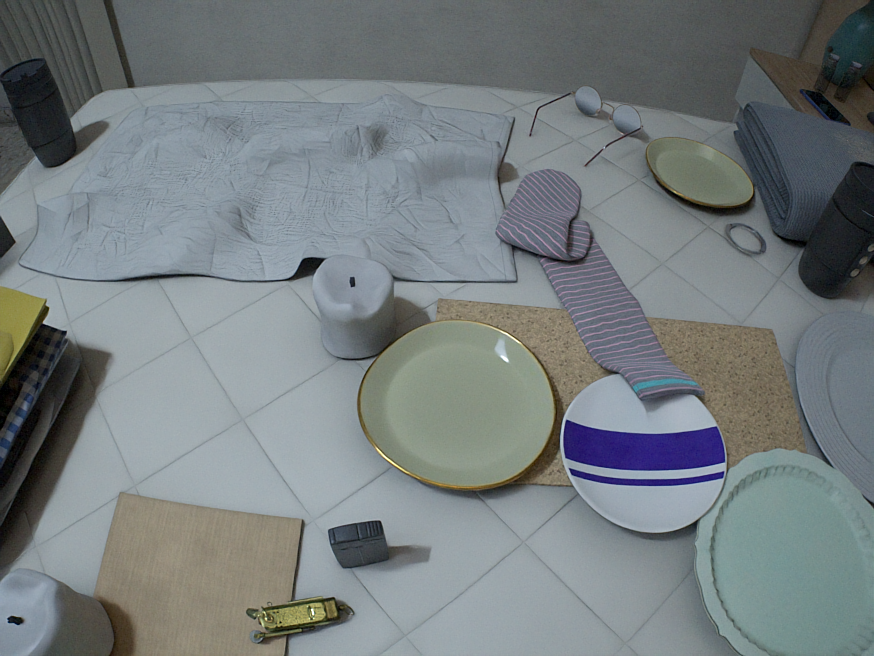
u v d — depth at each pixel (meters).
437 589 0.383
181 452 0.447
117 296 0.561
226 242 0.597
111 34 1.635
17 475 0.386
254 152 0.685
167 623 0.346
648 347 0.518
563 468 0.444
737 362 0.515
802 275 0.594
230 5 1.643
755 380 0.500
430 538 0.409
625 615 0.366
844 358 0.513
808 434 0.463
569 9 1.579
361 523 0.351
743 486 0.418
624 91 1.781
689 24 1.542
